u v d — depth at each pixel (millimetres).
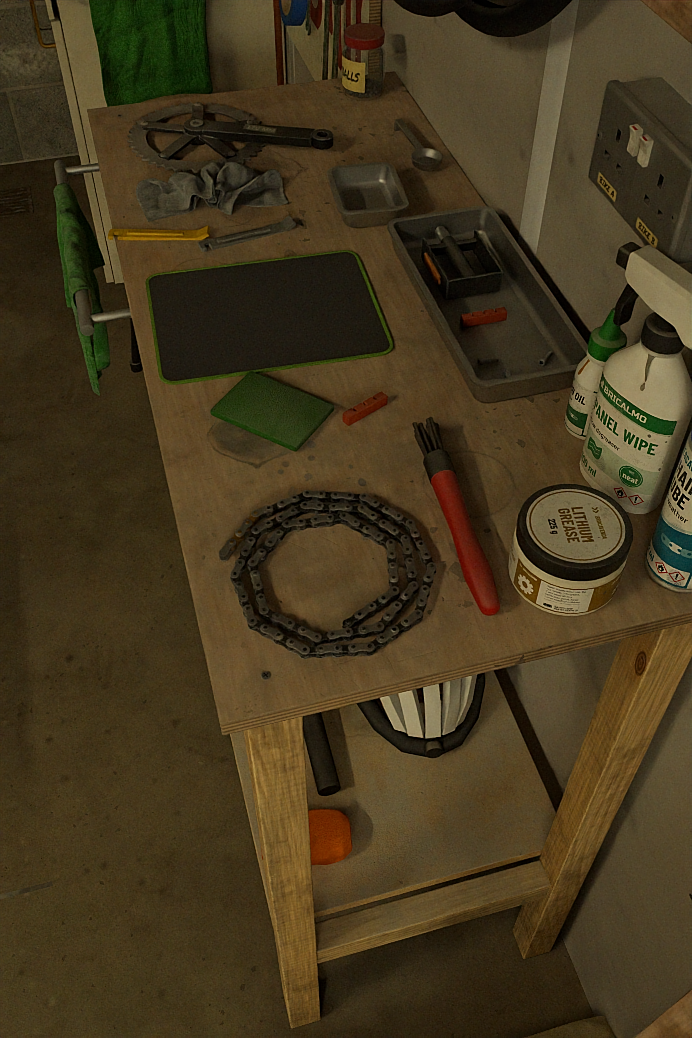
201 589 820
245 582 825
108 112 1365
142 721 1753
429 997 1452
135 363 2361
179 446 932
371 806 1330
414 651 780
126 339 2462
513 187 1125
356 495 881
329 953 1238
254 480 903
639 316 909
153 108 1373
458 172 1262
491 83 1127
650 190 762
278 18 2010
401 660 775
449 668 770
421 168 1251
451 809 1328
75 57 2034
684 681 966
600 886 1305
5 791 1665
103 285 2611
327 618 801
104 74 2003
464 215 1142
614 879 1251
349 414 945
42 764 1698
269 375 999
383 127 1339
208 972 1474
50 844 1604
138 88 2050
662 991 1173
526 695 1443
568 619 801
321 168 1267
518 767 1369
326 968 1478
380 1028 1424
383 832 1306
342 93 1404
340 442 936
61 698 1784
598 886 1312
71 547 2017
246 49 2115
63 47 2015
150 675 1816
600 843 1194
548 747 1395
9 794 1661
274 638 779
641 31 814
